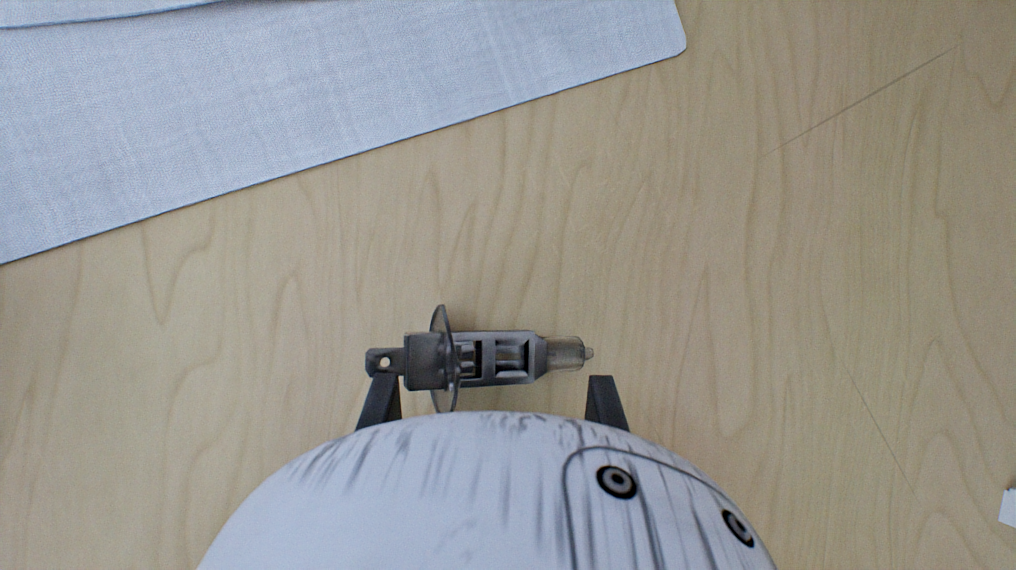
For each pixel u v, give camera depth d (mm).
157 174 117
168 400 119
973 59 145
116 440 117
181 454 119
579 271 131
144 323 118
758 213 137
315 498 56
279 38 120
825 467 141
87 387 116
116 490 117
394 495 54
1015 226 147
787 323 139
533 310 130
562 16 128
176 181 117
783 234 138
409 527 50
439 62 124
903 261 143
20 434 115
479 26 126
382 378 95
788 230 138
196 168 118
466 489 54
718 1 135
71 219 114
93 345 116
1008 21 146
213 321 120
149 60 116
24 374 115
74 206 114
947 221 145
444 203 126
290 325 122
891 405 143
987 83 146
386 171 124
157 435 118
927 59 143
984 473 147
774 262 138
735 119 136
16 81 113
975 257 146
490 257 128
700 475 67
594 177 131
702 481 65
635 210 133
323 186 123
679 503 58
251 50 119
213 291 120
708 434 136
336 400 124
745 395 137
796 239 139
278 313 122
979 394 147
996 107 146
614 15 130
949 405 145
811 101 139
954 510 146
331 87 121
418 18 124
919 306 144
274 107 120
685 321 135
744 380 137
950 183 144
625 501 55
